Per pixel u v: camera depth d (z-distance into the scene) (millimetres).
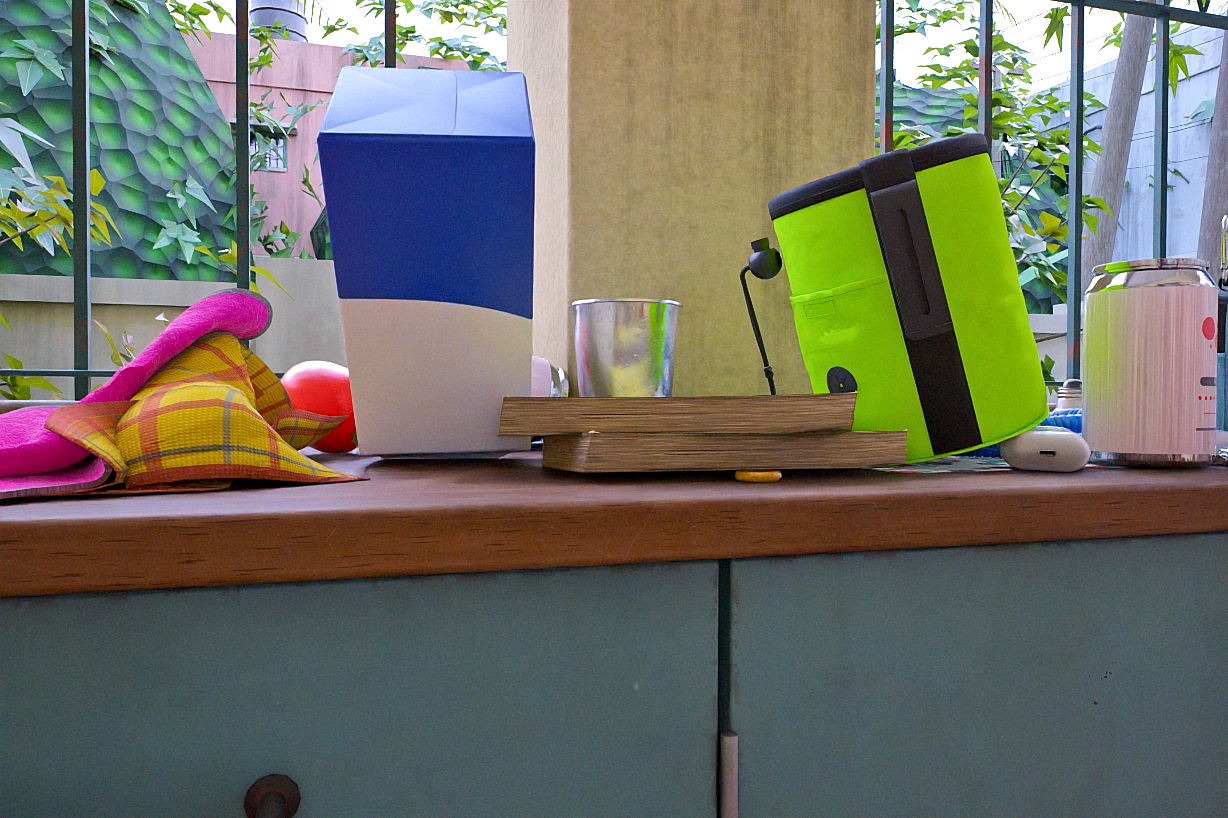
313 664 323
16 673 295
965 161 462
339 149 394
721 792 370
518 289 447
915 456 479
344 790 327
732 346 737
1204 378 488
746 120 737
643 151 711
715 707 370
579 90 695
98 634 302
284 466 386
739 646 373
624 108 706
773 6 743
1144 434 491
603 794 356
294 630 321
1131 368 495
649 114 712
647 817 362
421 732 335
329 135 391
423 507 319
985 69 1009
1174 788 445
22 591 282
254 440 380
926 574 400
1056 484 408
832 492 371
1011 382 471
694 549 349
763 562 376
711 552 351
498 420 496
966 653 407
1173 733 444
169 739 309
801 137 753
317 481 394
